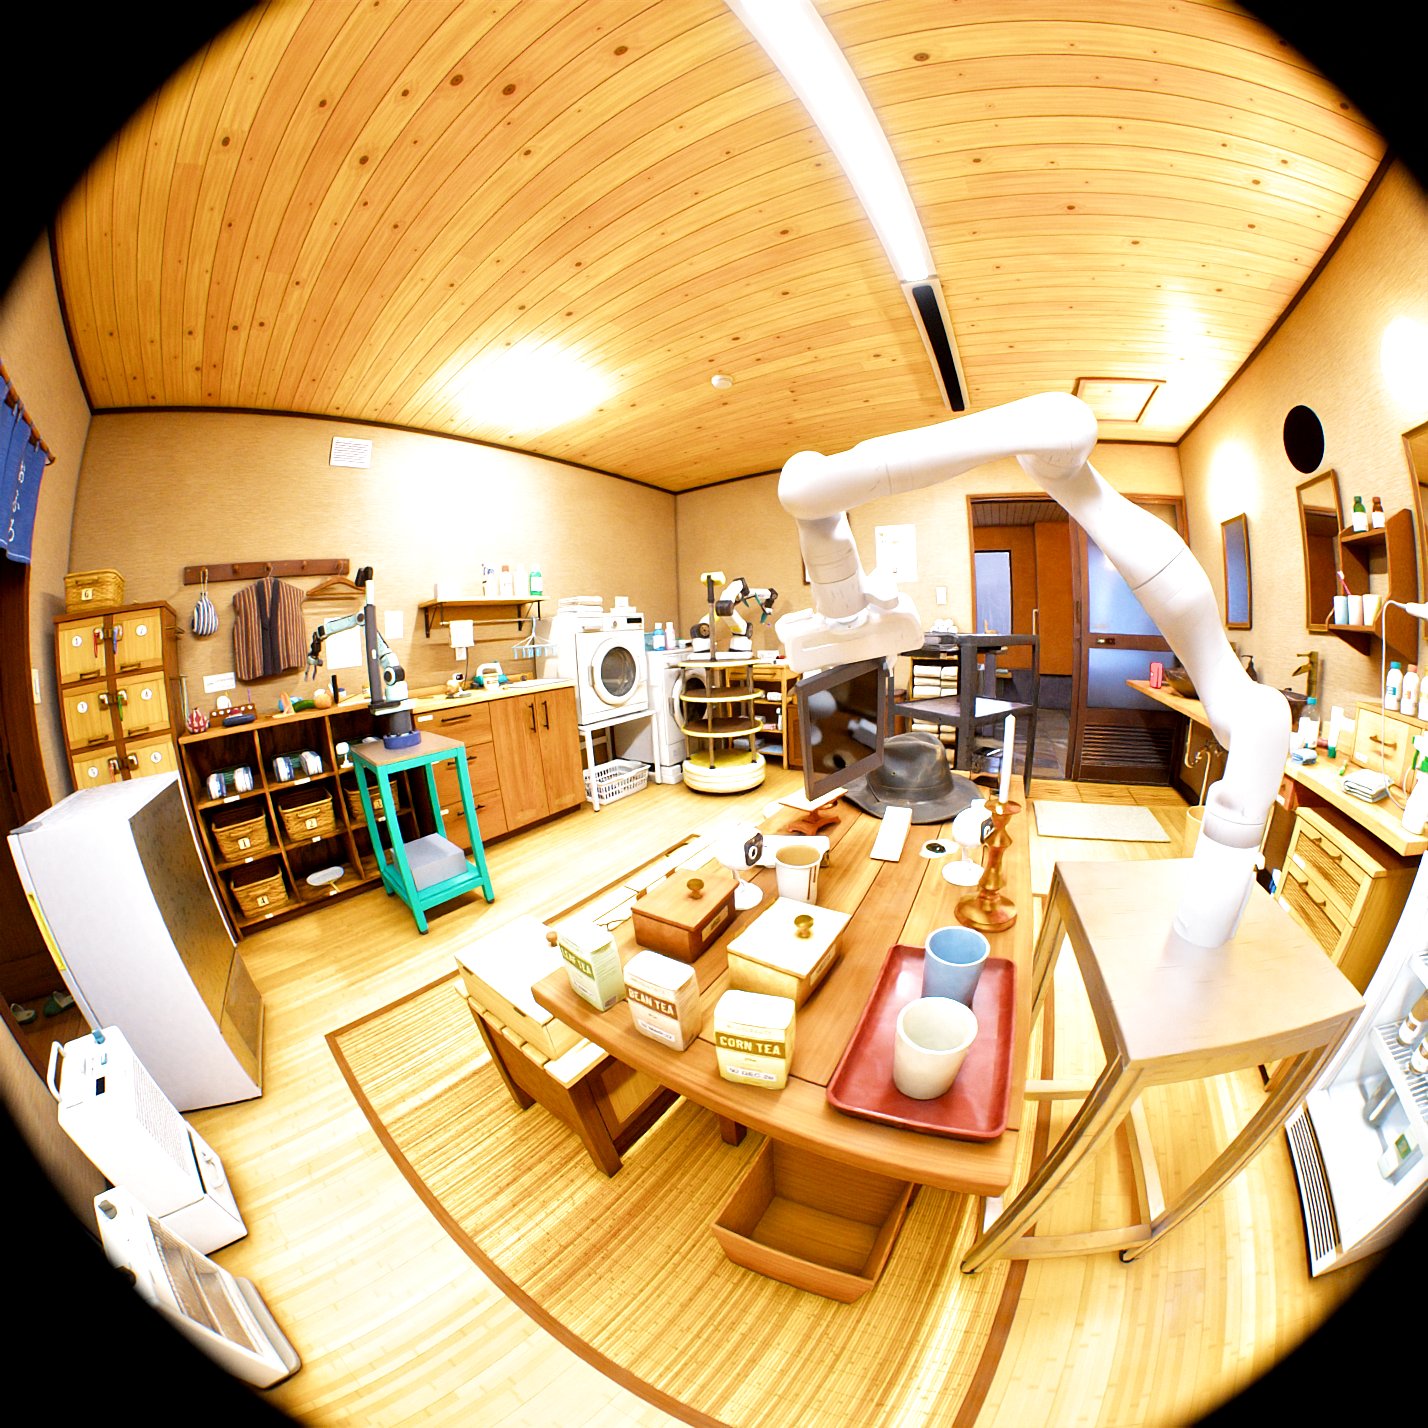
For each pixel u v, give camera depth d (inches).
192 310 17.09
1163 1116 20.83
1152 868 22.10
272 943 44.37
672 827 104.06
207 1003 18.71
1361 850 15.20
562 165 26.13
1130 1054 10.42
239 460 46.81
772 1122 11.06
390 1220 14.74
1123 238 27.92
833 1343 10.58
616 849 92.74
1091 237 30.31
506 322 53.60
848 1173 20.92
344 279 30.50
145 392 21.74
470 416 82.48
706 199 35.02
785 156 28.21
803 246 44.14
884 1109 10.93
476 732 86.05
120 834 14.08
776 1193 24.25
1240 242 16.87
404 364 55.74
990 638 80.33
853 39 11.90
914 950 18.45
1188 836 58.76
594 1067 25.55
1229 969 11.88
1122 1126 22.15
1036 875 70.67
